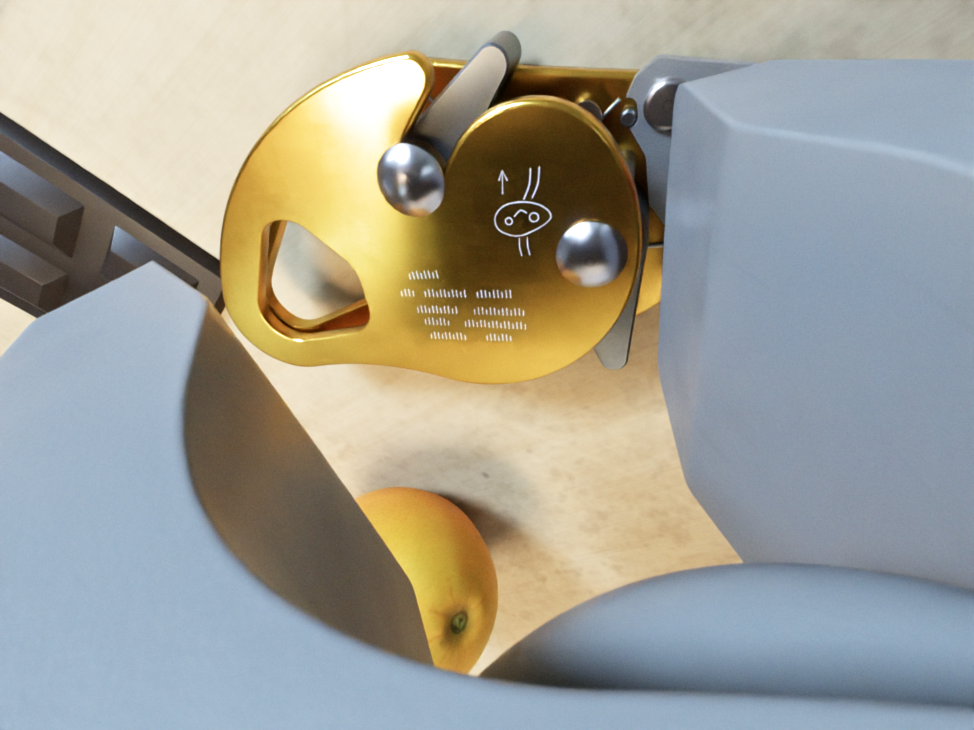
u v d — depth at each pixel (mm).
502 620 250
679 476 176
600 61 116
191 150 148
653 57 113
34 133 156
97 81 143
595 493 190
